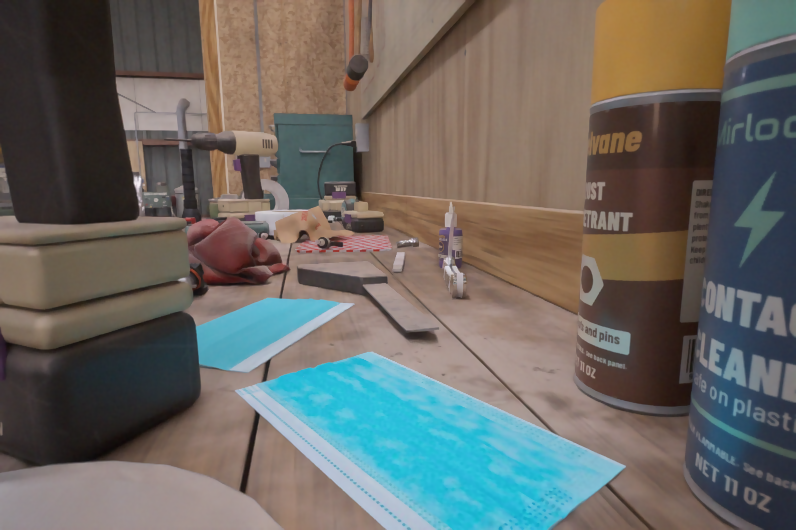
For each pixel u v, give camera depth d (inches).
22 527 4.80
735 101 5.86
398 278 22.91
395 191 52.54
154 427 8.79
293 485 7.06
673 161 8.30
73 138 7.43
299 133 75.25
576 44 17.28
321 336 14.05
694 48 7.95
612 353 9.32
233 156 141.55
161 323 8.75
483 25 25.78
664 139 8.28
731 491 6.10
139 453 7.94
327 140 76.30
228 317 16.03
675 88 8.12
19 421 7.31
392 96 51.71
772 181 5.40
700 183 8.32
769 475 5.70
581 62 17.02
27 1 6.97
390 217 49.96
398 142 49.57
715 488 6.32
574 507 6.45
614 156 8.88
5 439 7.57
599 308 9.49
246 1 135.50
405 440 8.13
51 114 7.23
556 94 18.77
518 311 16.70
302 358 12.27
